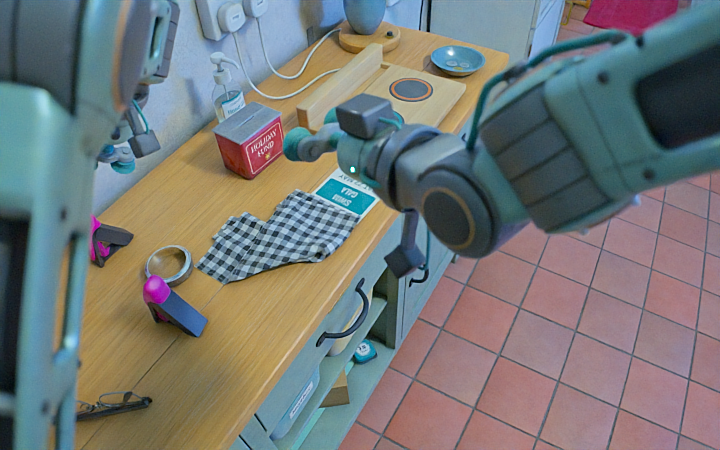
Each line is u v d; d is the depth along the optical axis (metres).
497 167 0.267
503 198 0.271
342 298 0.789
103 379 0.591
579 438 1.278
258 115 0.810
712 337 1.463
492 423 1.322
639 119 0.182
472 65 1.059
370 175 0.354
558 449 1.262
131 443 0.536
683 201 1.877
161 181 0.838
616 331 1.497
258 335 0.634
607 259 1.690
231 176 0.840
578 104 0.199
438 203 0.297
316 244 0.705
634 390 1.361
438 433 1.309
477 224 0.286
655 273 1.642
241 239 0.738
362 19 1.066
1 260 0.149
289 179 0.830
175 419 0.557
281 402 0.724
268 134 0.812
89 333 0.636
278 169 0.848
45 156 0.141
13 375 0.157
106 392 0.579
